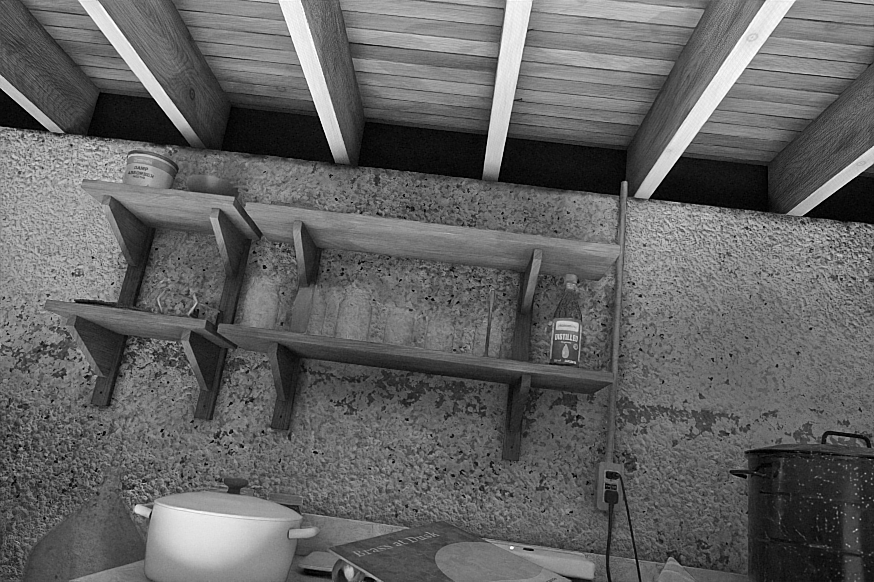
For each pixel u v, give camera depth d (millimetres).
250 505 1041
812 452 1140
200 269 1704
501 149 1585
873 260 1680
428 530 1313
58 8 1602
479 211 1733
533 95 1691
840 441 1564
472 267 1694
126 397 1613
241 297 1682
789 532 1144
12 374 1633
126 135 1931
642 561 1456
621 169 1881
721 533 1509
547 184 1871
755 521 1231
